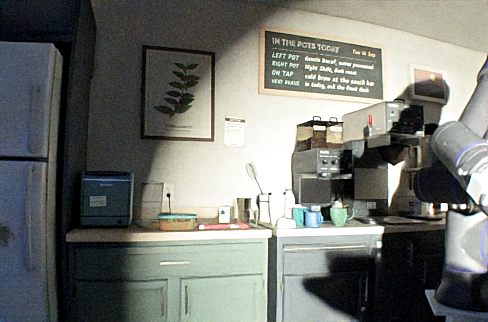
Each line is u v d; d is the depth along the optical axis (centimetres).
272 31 241.9
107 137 210.9
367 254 186.8
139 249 156.4
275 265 174.5
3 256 122.5
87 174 172.2
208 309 164.2
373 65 263.9
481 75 101.8
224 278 166.0
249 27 239.5
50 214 139.2
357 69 259.6
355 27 263.5
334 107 254.8
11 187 124.9
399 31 275.6
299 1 238.4
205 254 164.1
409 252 192.2
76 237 147.2
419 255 195.0
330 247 180.6
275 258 174.7
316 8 247.6
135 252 155.8
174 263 156.6
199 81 226.1
